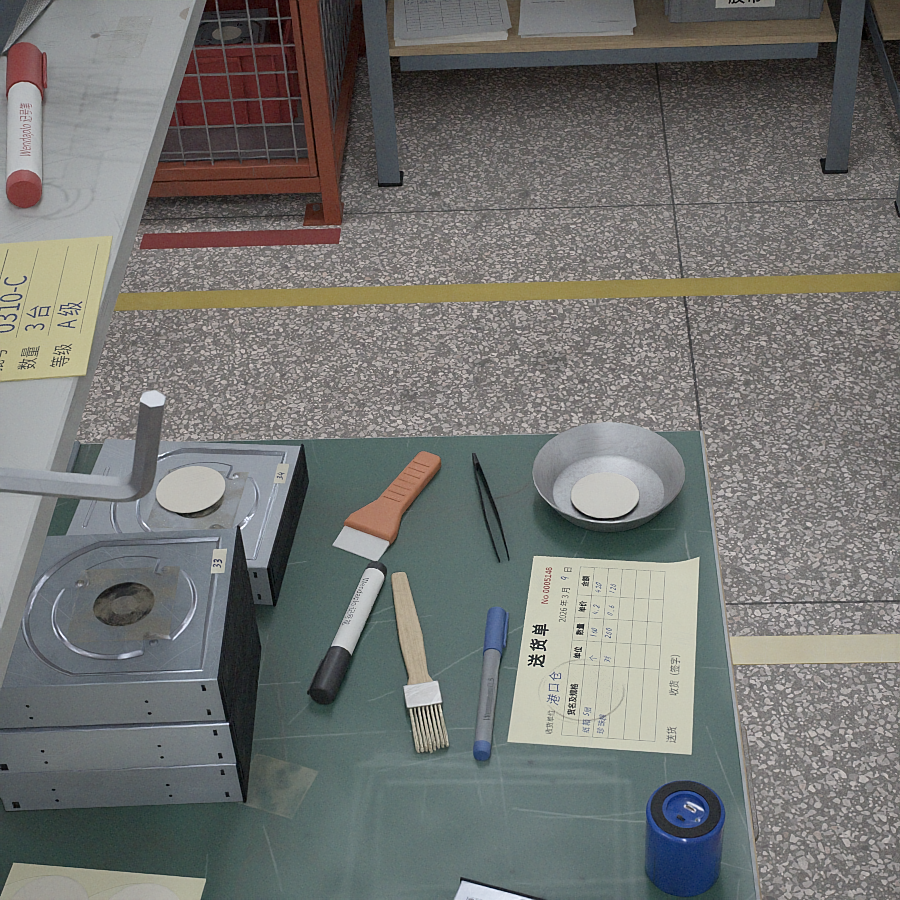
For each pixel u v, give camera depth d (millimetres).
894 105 3103
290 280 3017
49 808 1213
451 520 1418
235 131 3028
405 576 1361
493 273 3001
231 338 2898
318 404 2753
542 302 2930
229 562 1214
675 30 3256
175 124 3185
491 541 1397
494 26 3267
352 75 3370
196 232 3146
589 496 1424
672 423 2673
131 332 2925
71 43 965
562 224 3105
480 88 3493
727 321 2863
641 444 1454
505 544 1385
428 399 2748
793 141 3279
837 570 2415
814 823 2094
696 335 2838
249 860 1173
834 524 2485
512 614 1334
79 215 830
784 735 2199
